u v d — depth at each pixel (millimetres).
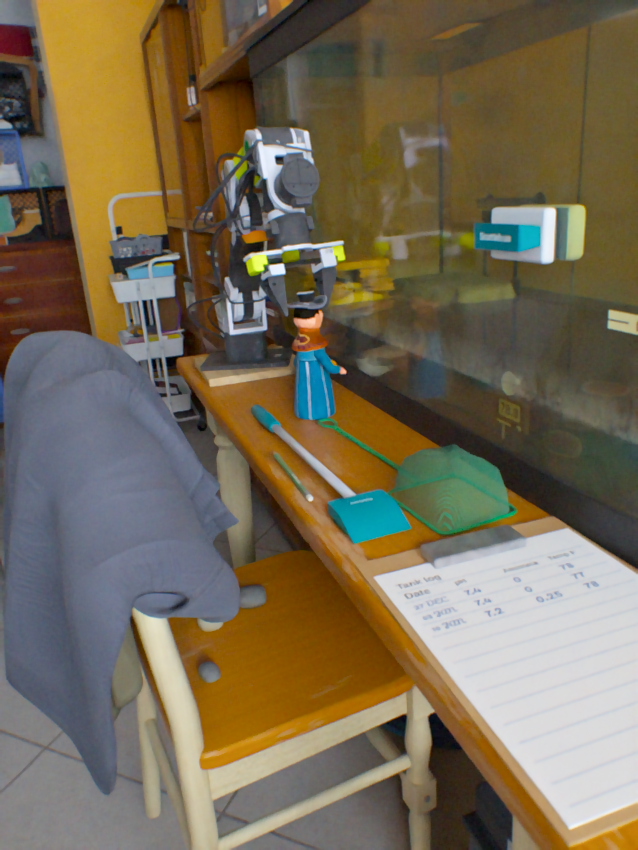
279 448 964
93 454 625
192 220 2729
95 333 3574
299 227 1006
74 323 4469
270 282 1002
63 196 4556
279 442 987
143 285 3057
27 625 724
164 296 3113
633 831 373
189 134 2721
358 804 1273
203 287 2920
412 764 1030
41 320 4392
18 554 687
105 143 3336
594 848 365
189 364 1486
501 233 655
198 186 2791
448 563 631
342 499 748
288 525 2182
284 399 1189
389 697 938
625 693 464
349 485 829
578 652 507
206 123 2221
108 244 3476
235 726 881
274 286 1007
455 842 1187
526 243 633
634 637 519
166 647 774
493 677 488
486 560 637
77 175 3334
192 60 2647
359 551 678
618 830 374
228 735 867
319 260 1039
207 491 796
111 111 3304
